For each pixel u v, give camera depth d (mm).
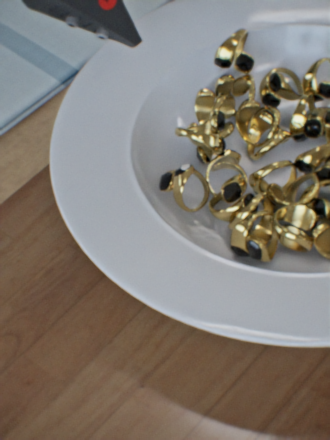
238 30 467
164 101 470
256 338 360
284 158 462
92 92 459
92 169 427
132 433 379
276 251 426
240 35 465
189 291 378
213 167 451
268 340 359
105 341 409
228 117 474
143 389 392
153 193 437
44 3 421
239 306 372
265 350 399
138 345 406
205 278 383
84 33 538
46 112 506
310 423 376
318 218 416
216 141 433
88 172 425
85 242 398
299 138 462
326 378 388
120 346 406
